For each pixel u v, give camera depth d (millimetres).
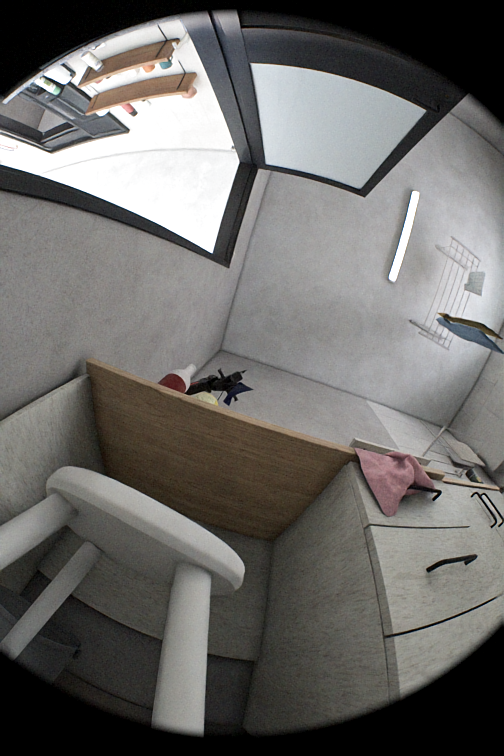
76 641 157
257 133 769
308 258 1943
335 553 310
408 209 1450
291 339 2318
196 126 1183
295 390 2044
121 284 540
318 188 1611
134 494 152
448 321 1381
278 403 1710
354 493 358
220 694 161
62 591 144
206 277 1219
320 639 184
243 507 568
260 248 1995
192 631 86
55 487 150
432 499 335
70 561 185
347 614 184
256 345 2422
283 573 447
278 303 2192
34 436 325
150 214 2002
